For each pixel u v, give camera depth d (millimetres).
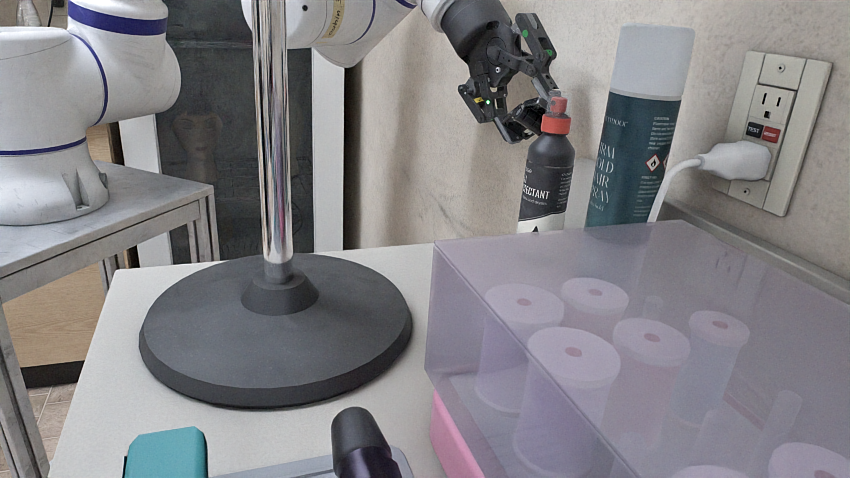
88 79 845
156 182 1035
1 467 1313
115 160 1426
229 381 342
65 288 1476
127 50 891
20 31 748
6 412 736
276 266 404
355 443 234
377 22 697
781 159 394
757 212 423
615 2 558
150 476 204
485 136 867
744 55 421
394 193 1368
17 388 746
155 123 1415
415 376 382
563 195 531
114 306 439
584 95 620
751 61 411
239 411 338
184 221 990
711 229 446
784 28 387
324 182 1629
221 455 304
